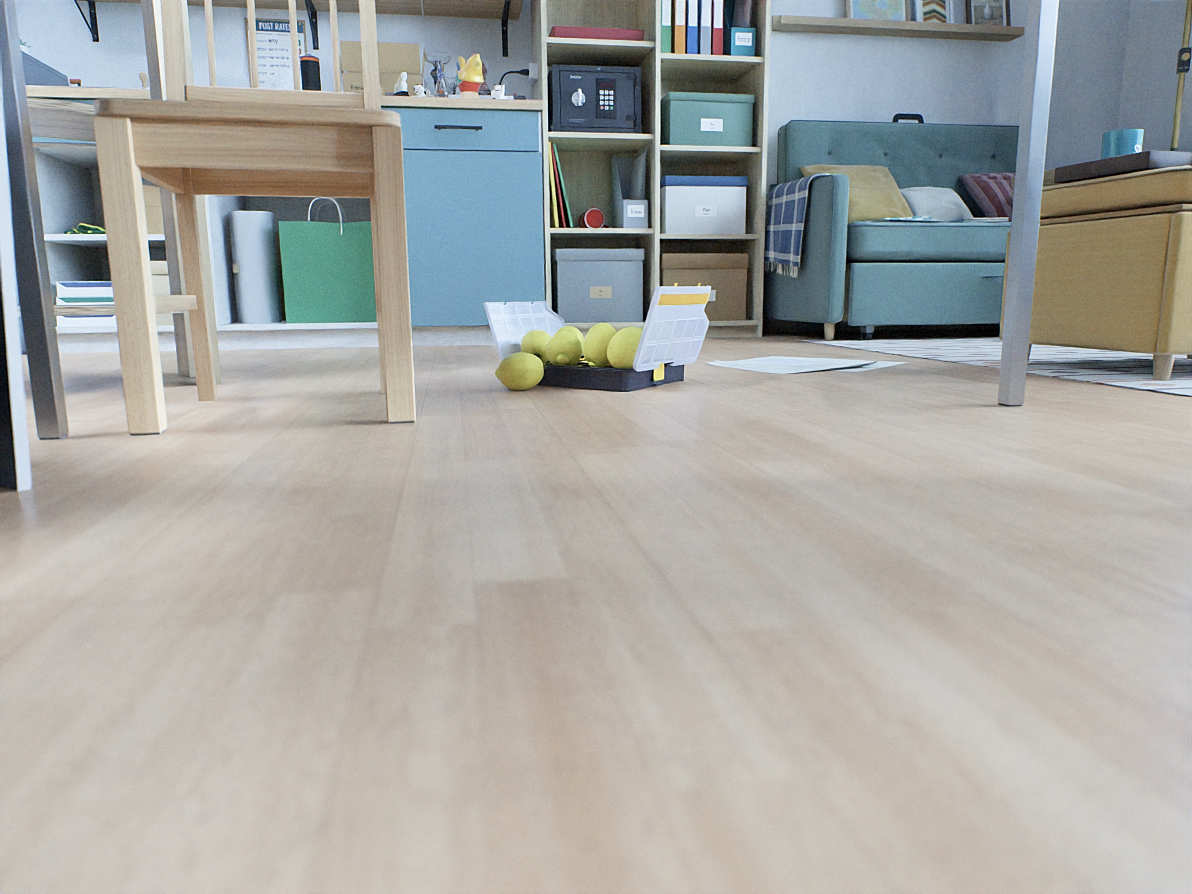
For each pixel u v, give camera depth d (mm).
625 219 3371
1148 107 3853
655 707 402
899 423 1240
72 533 703
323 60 3396
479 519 736
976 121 3909
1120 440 1088
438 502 797
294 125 1180
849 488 839
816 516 737
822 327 3951
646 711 398
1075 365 2084
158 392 1195
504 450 1055
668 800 328
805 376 1918
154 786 340
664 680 430
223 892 280
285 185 1513
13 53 1074
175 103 1116
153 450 1075
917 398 1519
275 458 1016
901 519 725
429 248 3010
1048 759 354
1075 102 3974
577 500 800
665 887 280
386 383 1263
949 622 501
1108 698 406
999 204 3516
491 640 481
